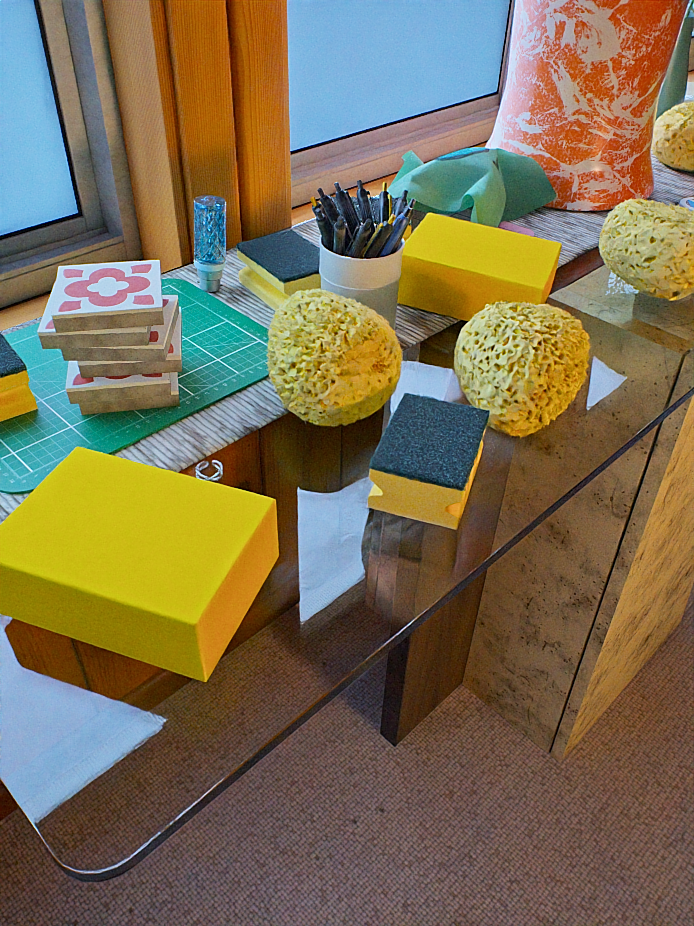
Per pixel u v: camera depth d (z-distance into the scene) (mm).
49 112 847
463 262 758
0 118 814
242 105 838
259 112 854
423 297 783
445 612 1113
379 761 1233
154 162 843
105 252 926
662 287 787
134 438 618
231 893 1077
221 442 623
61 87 839
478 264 757
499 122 1041
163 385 629
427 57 1221
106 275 624
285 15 835
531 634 1143
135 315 588
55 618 464
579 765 1238
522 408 599
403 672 1114
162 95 779
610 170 989
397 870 1107
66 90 844
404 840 1140
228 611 459
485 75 1344
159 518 477
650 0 867
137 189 895
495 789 1204
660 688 1353
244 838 1135
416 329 767
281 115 884
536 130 983
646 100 959
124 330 593
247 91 830
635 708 1321
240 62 810
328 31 1060
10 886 1075
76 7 783
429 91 1262
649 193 1041
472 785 1207
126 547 458
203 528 472
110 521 474
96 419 636
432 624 1099
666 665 1390
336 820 1159
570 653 1098
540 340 608
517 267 757
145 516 478
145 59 769
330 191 1145
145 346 607
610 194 999
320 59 1074
